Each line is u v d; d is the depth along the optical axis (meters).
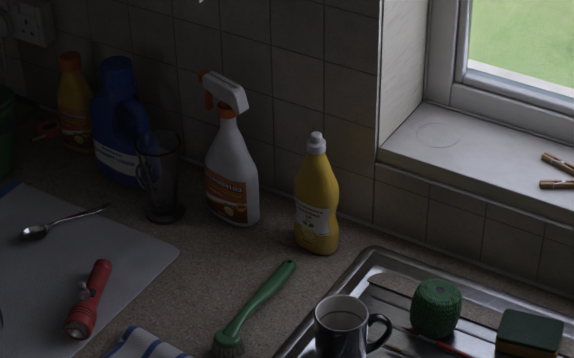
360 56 1.677
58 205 1.921
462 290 1.719
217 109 1.762
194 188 1.956
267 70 1.798
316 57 1.726
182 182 1.971
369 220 1.855
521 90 1.779
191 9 1.818
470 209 1.720
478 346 1.626
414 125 1.819
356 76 1.703
